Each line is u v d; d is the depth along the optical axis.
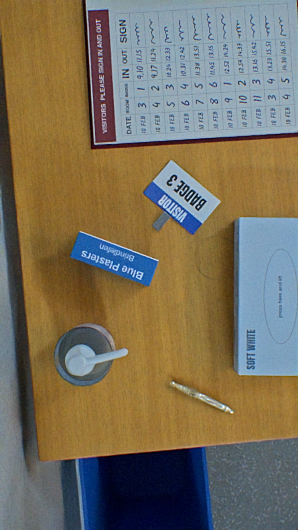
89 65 0.969
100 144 0.973
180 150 0.975
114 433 0.962
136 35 0.970
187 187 0.971
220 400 0.963
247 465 1.712
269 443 1.714
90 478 1.369
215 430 0.961
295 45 0.969
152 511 1.605
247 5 0.971
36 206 0.973
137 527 1.522
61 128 0.977
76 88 0.979
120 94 0.967
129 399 0.963
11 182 1.095
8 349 0.948
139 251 0.970
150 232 0.971
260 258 0.920
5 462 0.864
